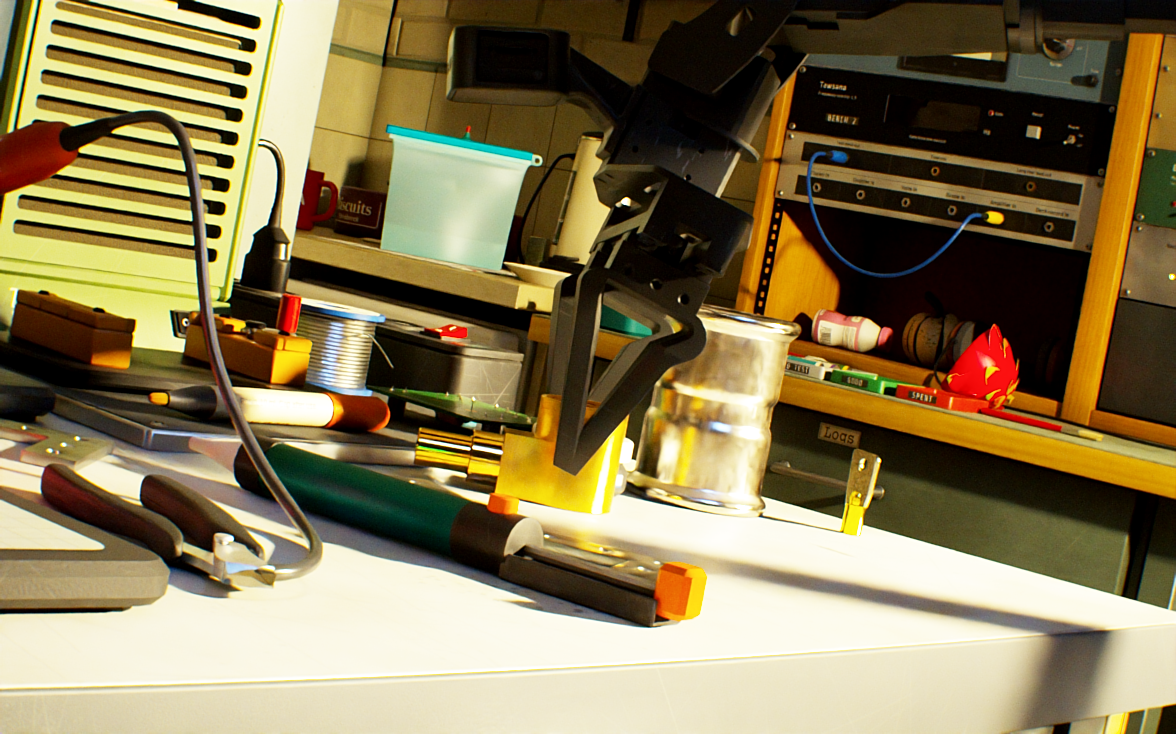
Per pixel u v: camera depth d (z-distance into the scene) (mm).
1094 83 2362
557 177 3313
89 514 557
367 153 3617
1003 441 2036
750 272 2661
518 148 3375
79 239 972
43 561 441
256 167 1291
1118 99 2345
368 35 3586
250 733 432
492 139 3416
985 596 779
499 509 624
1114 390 2316
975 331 2529
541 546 630
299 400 823
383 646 493
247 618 492
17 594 433
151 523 538
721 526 841
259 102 1029
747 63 799
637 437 2386
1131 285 2316
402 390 951
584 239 2901
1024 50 800
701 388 875
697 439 875
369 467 811
